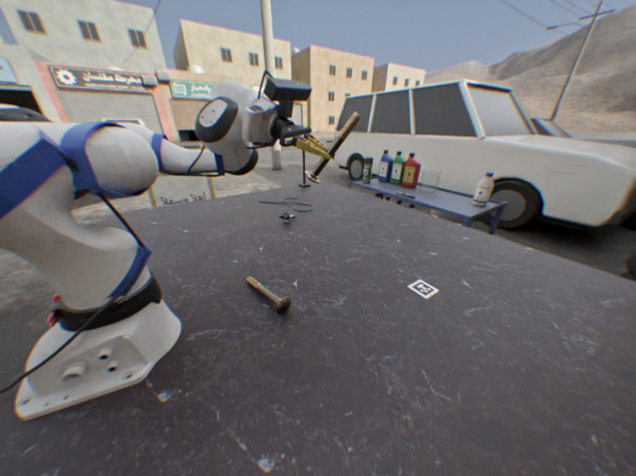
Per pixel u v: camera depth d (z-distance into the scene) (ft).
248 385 1.201
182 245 2.576
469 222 3.579
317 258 2.341
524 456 0.949
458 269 2.175
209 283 1.966
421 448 0.970
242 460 0.933
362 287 1.928
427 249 2.522
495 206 3.988
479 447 0.974
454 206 4.151
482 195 4.071
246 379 1.229
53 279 0.985
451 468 0.914
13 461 0.927
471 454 0.954
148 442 0.984
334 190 4.756
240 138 1.692
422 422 1.055
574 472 0.906
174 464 0.921
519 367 1.297
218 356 1.349
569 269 2.185
